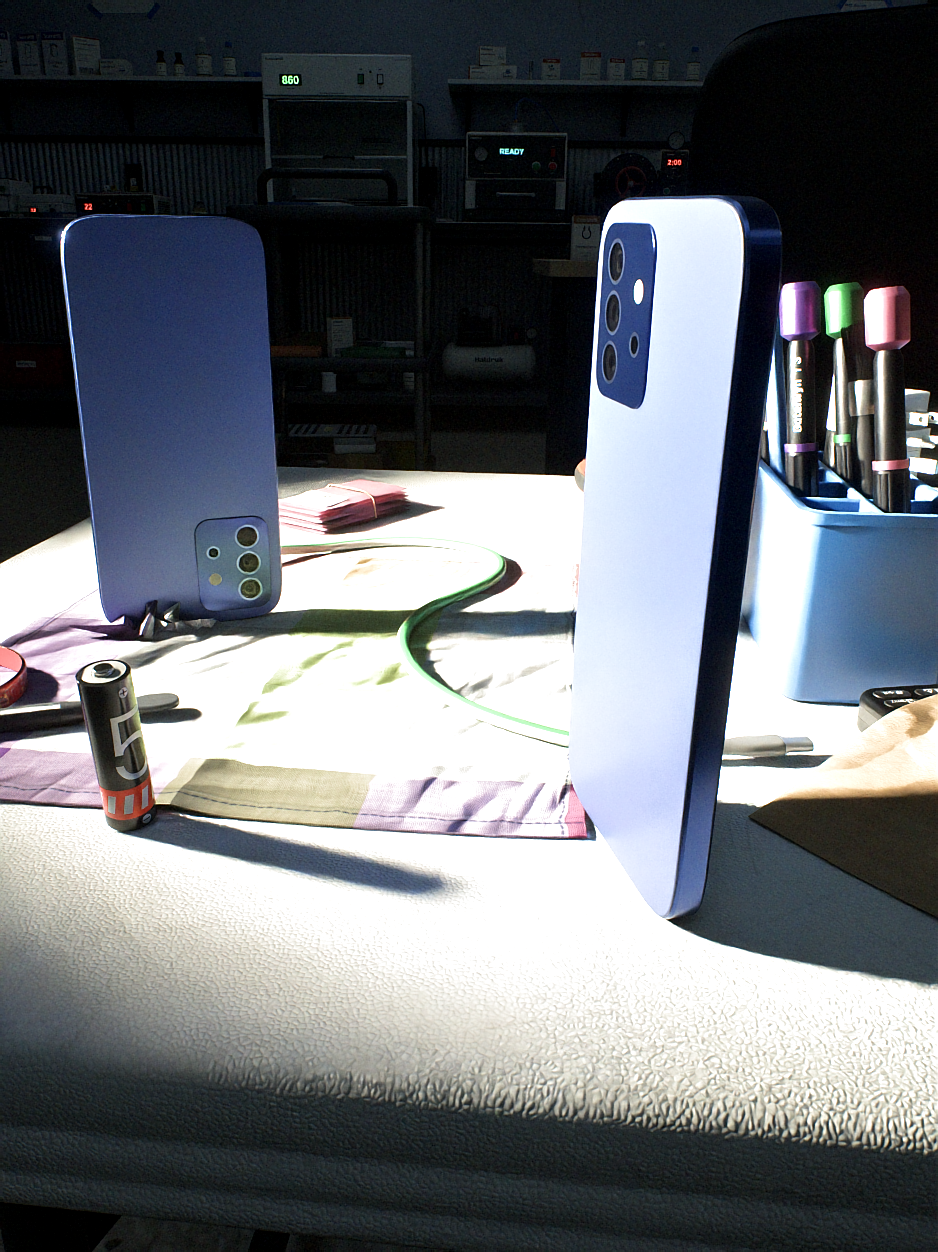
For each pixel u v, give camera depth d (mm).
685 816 234
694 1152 200
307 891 264
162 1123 213
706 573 214
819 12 4662
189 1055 211
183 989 228
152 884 266
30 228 4375
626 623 258
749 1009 224
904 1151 195
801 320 383
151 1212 221
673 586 230
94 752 278
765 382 199
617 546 260
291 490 707
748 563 452
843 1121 197
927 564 355
